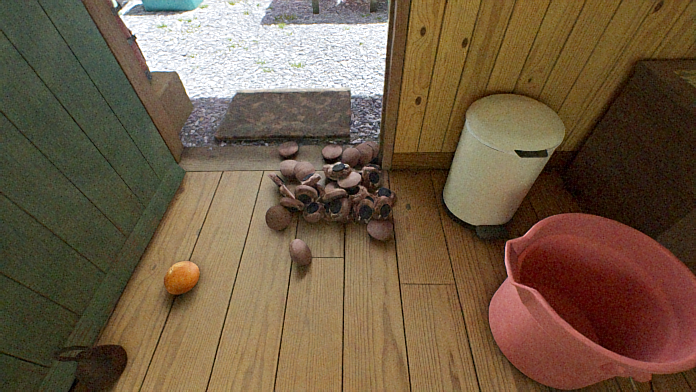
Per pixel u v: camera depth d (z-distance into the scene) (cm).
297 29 219.0
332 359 80.1
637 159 85.9
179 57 192.5
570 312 85.7
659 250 64.9
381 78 170.6
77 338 79.2
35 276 69.6
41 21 69.7
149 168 106.1
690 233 79.0
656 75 79.4
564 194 114.0
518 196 91.8
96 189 85.1
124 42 100.8
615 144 93.1
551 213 108.6
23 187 66.7
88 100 82.0
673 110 76.1
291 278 95.0
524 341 69.5
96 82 84.4
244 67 182.3
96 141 84.8
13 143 64.6
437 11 81.1
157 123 115.6
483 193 92.0
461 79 95.2
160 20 234.2
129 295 92.7
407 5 80.1
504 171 83.8
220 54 194.3
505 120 80.7
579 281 82.5
